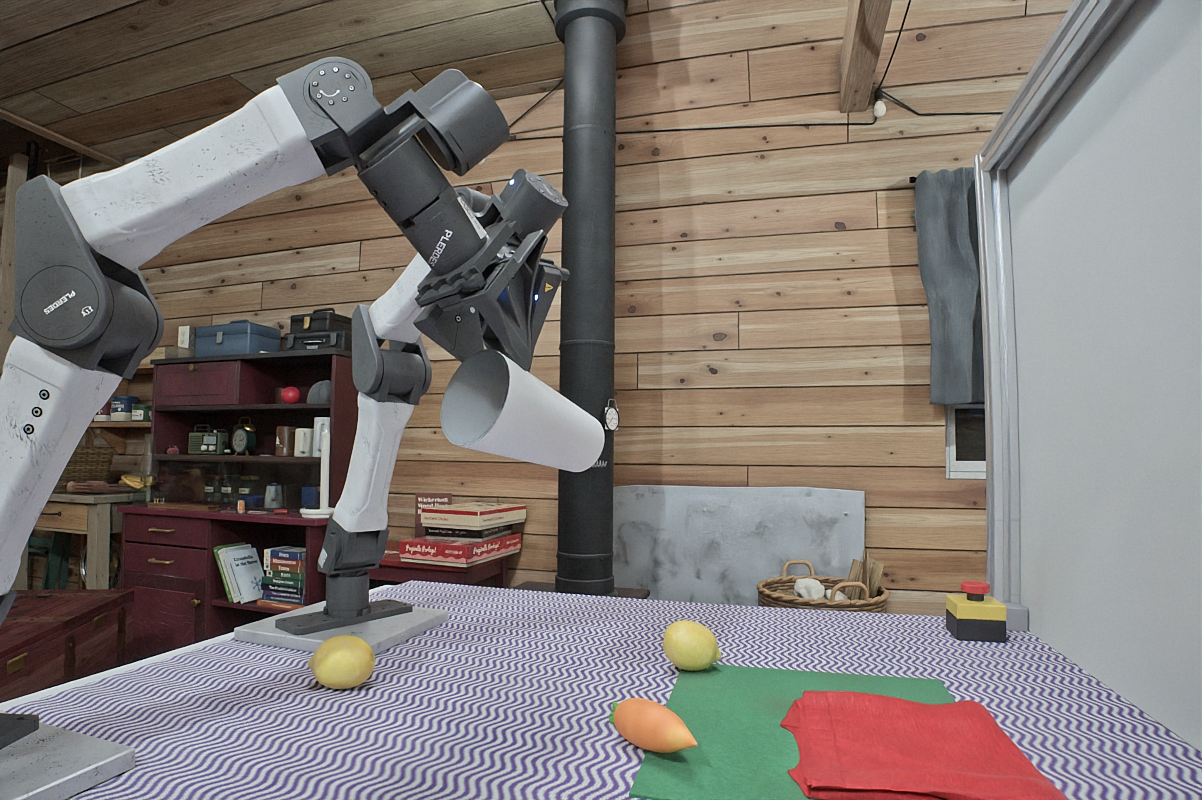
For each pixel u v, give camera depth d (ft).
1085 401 2.486
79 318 1.389
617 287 7.980
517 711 2.136
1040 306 2.924
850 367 7.138
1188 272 1.803
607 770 1.725
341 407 8.069
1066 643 2.629
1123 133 2.131
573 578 5.520
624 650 2.848
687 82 7.175
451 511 7.173
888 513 6.940
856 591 6.407
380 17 6.209
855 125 6.914
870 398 7.063
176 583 8.060
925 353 6.913
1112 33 2.162
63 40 6.359
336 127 1.550
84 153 8.839
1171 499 1.902
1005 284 3.279
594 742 1.903
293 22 6.242
